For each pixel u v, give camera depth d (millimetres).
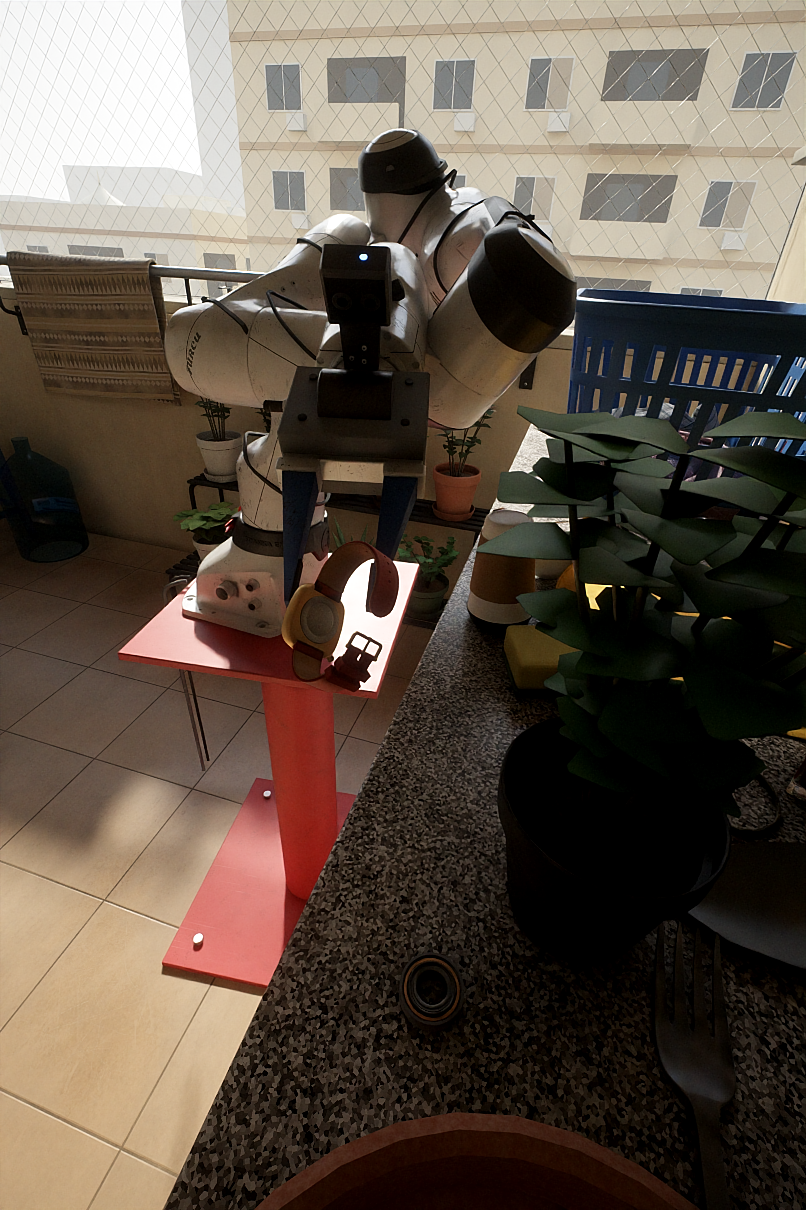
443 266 614
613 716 181
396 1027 249
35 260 1845
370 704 1673
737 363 1509
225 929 1085
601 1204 117
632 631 186
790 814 361
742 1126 226
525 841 235
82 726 1537
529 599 220
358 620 779
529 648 446
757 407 667
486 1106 227
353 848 324
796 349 622
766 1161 218
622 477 169
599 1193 115
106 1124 845
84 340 1934
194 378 619
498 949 280
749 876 311
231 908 1120
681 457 142
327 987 262
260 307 597
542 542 188
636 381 689
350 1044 243
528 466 967
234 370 596
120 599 2097
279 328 574
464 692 447
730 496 149
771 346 627
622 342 671
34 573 2228
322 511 724
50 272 1842
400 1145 116
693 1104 227
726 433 135
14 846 1224
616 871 239
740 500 147
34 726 1528
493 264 423
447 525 1683
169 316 1916
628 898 213
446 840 331
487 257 425
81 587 2156
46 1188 785
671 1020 257
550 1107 228
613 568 162
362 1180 113
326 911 292
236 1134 216
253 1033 245
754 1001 266
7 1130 834
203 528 1772
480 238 555
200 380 617
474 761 385
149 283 1770
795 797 373
